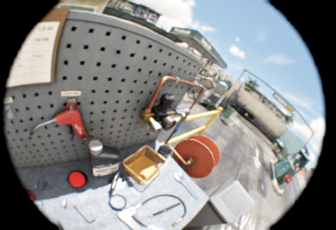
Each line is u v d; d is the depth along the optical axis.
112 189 0.317
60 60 0.130
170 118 0.356
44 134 0.189
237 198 0.545
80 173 0.294
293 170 1.488
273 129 6.598
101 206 0.254
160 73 0.357
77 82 0.191
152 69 0.302
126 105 0.343
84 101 0.235
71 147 0.294
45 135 0.193
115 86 0.269
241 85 6.133
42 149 0.200
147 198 0.365
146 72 0.298
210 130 3.110
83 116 0.261
